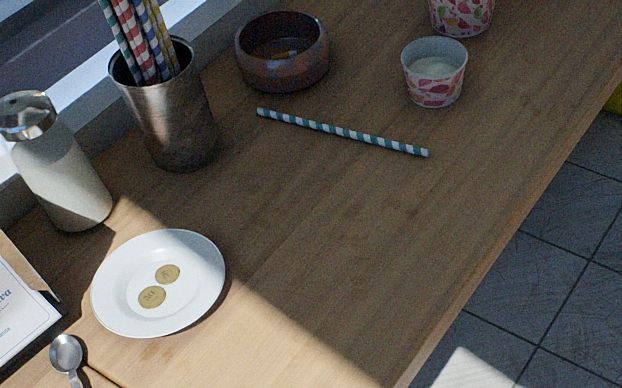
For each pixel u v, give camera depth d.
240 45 0.754
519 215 0.645
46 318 0.554
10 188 0.647
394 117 0.713
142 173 0.687
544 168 0.658
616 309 1.645
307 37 0.782
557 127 0.689
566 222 1.809
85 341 0.574
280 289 0.593
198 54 0.778
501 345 1.606
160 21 0.581
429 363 1.590
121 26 0.573
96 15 0.735
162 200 0.664
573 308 1.654
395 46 0.782
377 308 0.576
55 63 0.719
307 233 0.628
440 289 0.583
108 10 0.550
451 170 0.663
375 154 0.682
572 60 0.749
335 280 0.595
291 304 0.583
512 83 0.732
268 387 0.539
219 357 0.557
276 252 0.617
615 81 0.755
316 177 0.669
